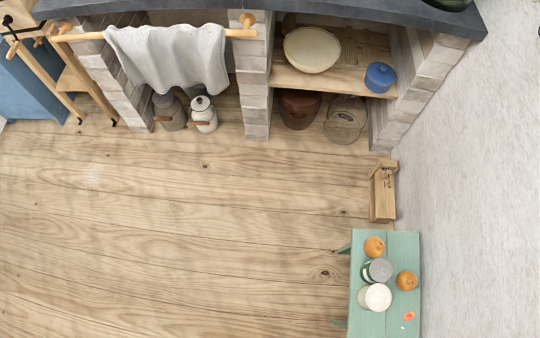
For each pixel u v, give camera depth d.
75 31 0.842
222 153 1.447
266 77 1.027
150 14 1.265
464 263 0.726
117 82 1.110
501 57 0.614
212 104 1.411
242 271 1.234
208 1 0.696
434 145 0.985
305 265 1.242
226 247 1.273
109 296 1.180
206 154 1.445
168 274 1.225
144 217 1.323
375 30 1.248
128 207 1.341
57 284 1.189
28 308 1.135
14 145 1.482
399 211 1.260
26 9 0.792
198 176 1.401
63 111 1.507
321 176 1.398
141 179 1.396
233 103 1.559
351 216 1.323
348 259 1.249
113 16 0.994
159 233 1.295
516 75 0.562
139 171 1.412
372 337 0.860
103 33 0.772
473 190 0.729
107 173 1.409
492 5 0.630
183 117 1.456
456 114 0.843
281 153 1.445
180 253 1.261
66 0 0.714
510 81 0.585
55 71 1.387
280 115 1.529
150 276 1.220
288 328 1.141
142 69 0.883
